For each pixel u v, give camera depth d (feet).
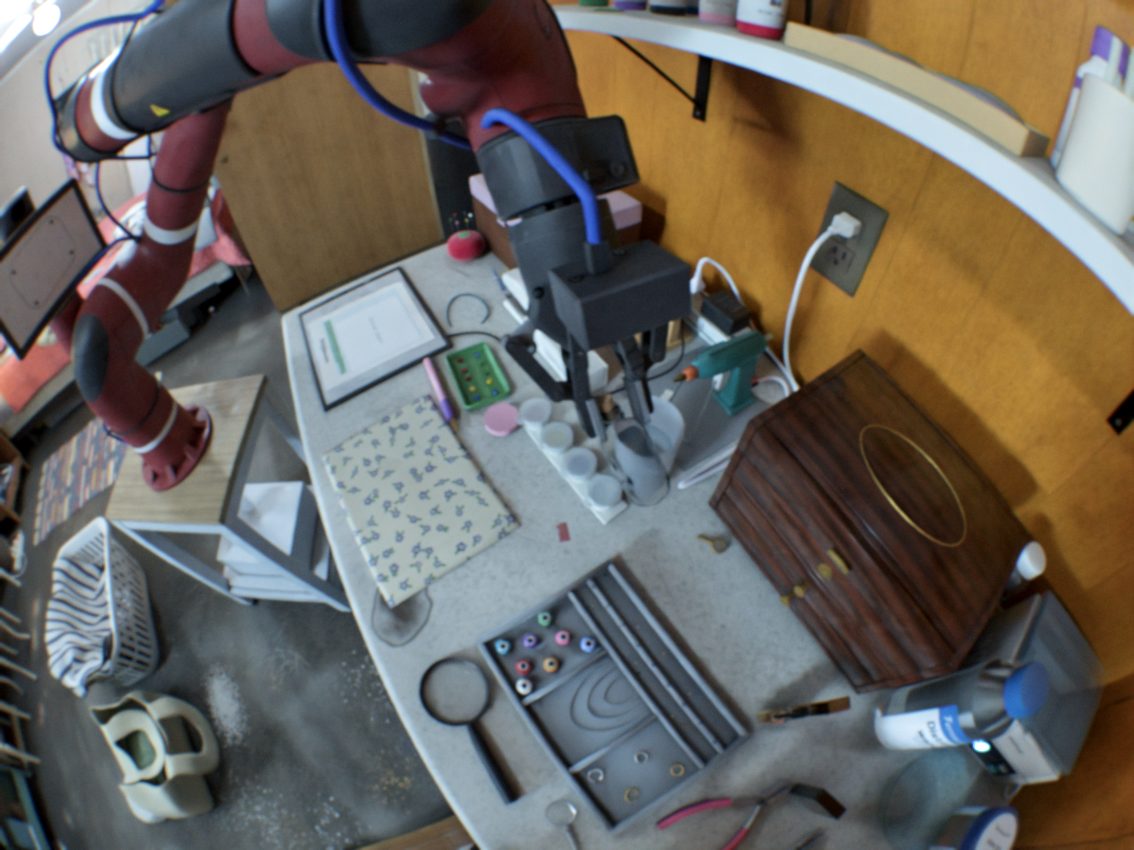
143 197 6.199
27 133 3.092
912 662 0.814
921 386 1.365
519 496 1.562
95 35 3.123
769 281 1.842
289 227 5.215
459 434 1.722
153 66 0.419
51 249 0.997
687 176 1.956
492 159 0.863
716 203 1.889
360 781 2.493
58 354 3.855
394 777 2.563
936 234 1.080
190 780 1.921
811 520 1.039
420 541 1.443
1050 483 0.943
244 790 2.172
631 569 1.399
